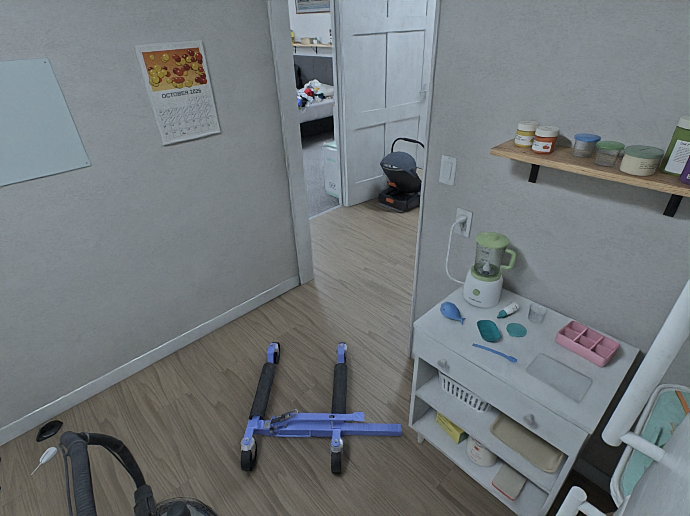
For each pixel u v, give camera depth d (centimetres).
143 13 159.1
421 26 350.8
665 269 111.2
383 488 160.6
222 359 225.5
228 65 190.7
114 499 161.2
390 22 331.5
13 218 155.4
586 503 59.2
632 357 119.2
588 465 157.3
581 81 108.2
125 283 196.8
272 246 254.9
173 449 179.1
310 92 585.8
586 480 160.1
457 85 135.7
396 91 368.5
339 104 347.4
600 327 132.1
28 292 168.8
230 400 200.9
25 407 186.3
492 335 128.8
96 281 186.7
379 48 338.0
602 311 129.4
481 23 121.7
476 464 153.7
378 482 162.8
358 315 253.7
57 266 172.7
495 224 146.4
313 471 167.8
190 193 202.3
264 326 248.2
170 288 215.3
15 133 145.5
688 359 116.0
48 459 176.8
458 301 145.5
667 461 42.7
